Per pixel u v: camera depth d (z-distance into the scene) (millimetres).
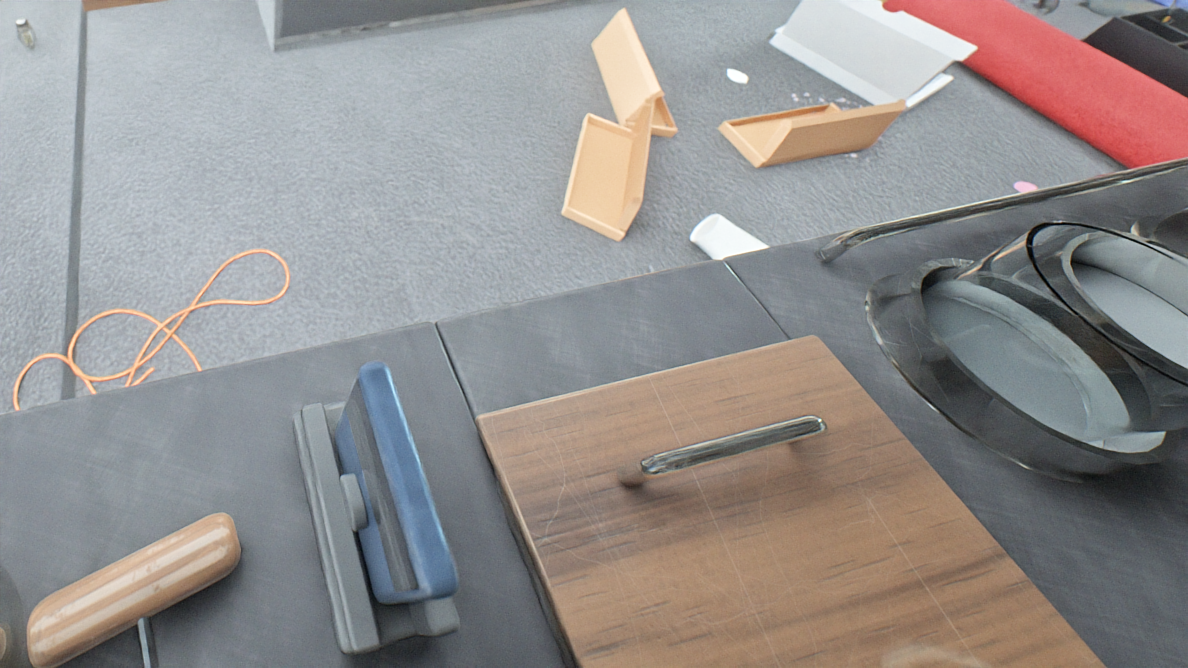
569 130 1011
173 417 301
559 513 258
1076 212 372
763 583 240
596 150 977
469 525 266
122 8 1298
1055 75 1007
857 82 1042
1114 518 261
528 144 991
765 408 286
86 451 291
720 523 254
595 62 1131
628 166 951
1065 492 269
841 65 1055
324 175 957
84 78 1137
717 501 260
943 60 895
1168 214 351
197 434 295
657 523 255
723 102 1048
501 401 302
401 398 305
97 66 1163
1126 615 239
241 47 1192
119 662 237
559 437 279
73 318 795
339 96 1085
